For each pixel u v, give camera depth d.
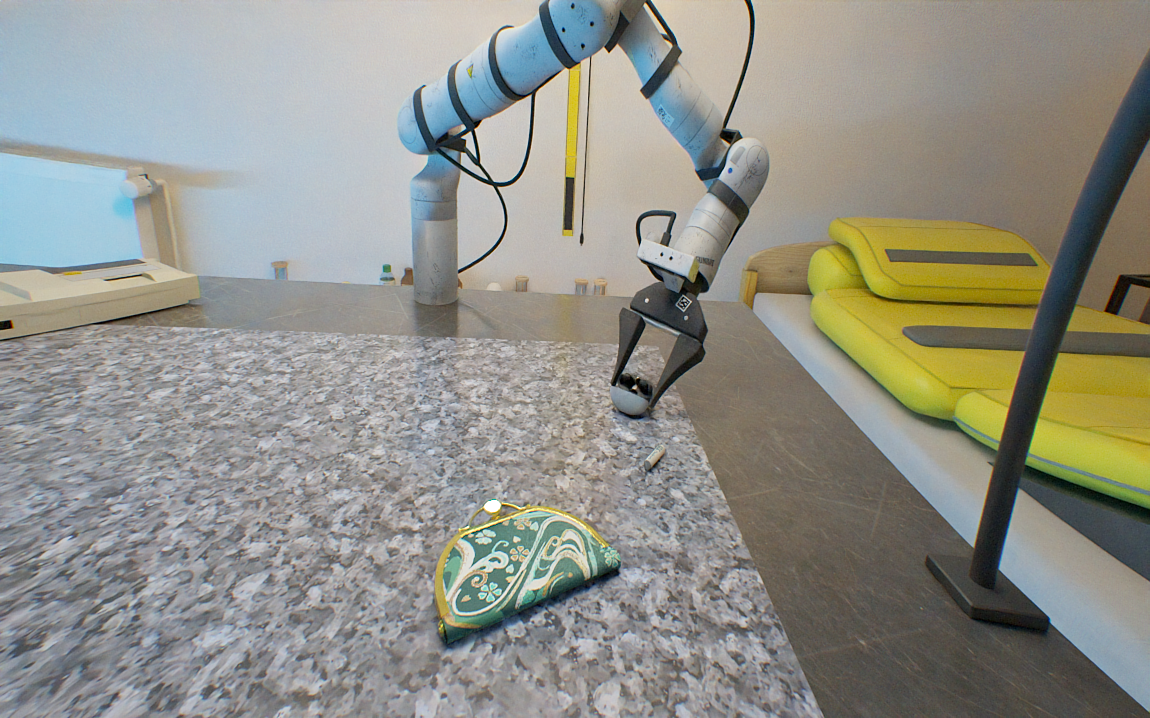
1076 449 1.098
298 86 2.078
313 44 2.046
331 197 2.179
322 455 0.740
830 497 0.740
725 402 0.935
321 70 2.068
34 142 2.100
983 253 1.825
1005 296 1.765
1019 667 0.560
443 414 0.841
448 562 0.576
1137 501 1.040
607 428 0.835
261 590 0.556
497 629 0.529
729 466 0.781
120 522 0.633
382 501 0.670
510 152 2.171
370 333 1.078
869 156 2.251
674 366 0.863
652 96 0.928
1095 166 0.520
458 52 2.075
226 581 0.565
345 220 2.202
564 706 0.472
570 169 2.194
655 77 0.907
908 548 0.671
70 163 2.014
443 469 0.728
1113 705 0.553
